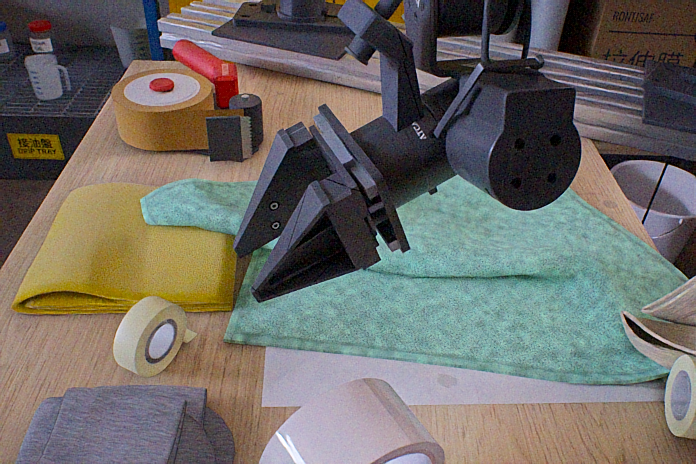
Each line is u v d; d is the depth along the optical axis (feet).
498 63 1.157
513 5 1.314
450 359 1.572
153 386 1.423
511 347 1.612
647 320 1.610
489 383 1.534
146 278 1.701
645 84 2.535
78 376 1.498
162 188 1.958
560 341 1.635
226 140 2.203
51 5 7.622
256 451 1.363
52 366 1.518
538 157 1.168
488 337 1.636
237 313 1.667
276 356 1.572
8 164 6.675
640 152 7.054
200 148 2.289
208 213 1.831
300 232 1.297
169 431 1.328
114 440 1.299
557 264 1.741
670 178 5.957
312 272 1.426
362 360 1.574
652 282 1.833
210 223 1.828
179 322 1.522
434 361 1.565
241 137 2.207
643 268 1.881
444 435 1.415
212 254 1.791
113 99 2.234
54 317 1.643
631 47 6.520
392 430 1.064
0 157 6.620
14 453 1.333
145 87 2.308
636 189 6.127
